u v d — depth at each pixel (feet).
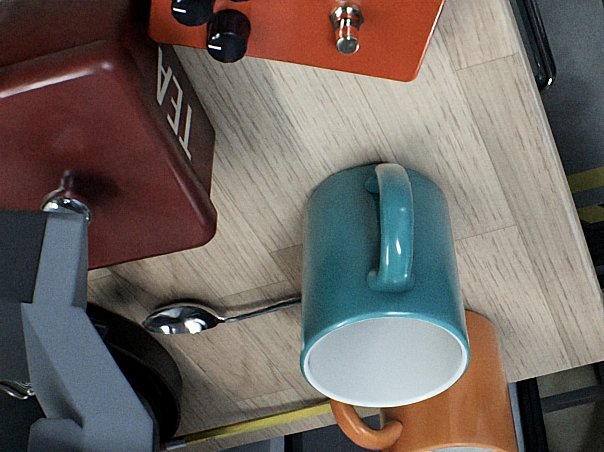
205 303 1.912
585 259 1.934
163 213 1.385
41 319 0.386
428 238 1.593
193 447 2.341
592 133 5.743
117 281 1.831
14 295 0.390
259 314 1.894
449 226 1.682
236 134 1.579
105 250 1.432
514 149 1.675
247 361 2.081
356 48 1.256
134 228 1.402
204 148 1.483
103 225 1.389
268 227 1.761
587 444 7.384
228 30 1.235
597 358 2.213
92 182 1.320
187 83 1.450
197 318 1.925
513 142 1.662
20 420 1.720
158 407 2.014
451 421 1.830
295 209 1.733
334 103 1.552
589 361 2.219
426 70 1.520
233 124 1.561
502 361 2.013
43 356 0.384
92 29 1.225
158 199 1.362
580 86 5.447
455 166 1.693
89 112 1.223
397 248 1.433
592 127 5.705
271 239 1.788
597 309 2.066
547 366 2.217
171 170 1.323
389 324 1.756
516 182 1.740
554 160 1.711
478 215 1.797
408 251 1.441
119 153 1.285
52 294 0.395
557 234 1.862
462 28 1.463
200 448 2.348
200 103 1.498
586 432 7.236
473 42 1.486
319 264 1.570
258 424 2.160
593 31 5.149
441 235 1.628
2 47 1.244
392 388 1.683
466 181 1.725
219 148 1.598
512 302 2.015
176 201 1.369
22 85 1.177
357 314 1.471
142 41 1.288
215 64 1.462
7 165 1.274
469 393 1.876
